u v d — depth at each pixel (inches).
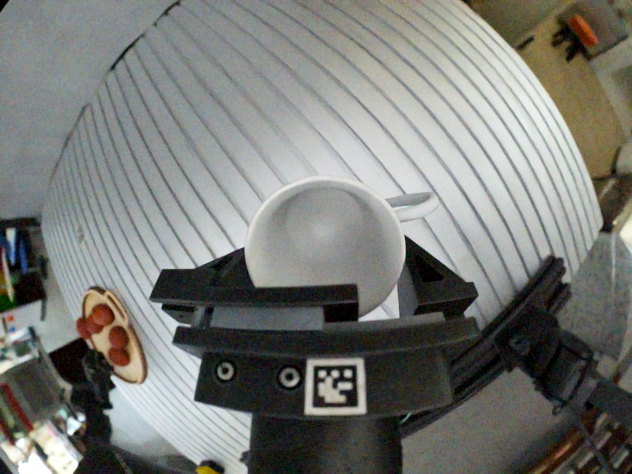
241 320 2.73
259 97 13.65
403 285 4.41
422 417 13.05
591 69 32.24
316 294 2.80
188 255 15.15
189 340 2.44
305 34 12.92
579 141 39.56
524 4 19.09
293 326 2.61
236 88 13.76
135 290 15.90
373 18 12.32
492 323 13.20
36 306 58.75
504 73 11.67
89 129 15.33
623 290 10.40
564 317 23.90
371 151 13.47
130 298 16.07
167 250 15.18
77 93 12.72
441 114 12.71
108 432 9.39
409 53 12.43
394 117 13.05
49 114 10.99
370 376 2.12
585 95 36.03
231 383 2.17
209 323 2.94
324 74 13.15
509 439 25.20
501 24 30.69
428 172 13.17
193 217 14.74
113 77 14.59
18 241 56.10
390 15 12.15
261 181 14.11
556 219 12.30
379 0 12.04
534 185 12.35
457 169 12.96
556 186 12.05
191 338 2.46
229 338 2.46
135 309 16.12
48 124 11.57
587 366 4.50
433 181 13.19
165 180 15.03
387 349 2.18
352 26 12.56
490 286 13.79
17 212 12.89
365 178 13.56
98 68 13.10
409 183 13.34
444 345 2.16
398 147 13.65
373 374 2.13
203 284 3.08
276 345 2.36
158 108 14.36
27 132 9.19
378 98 13.02
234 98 13.79
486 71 11.88
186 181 14.58
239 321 2.72
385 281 4.57
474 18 11.24
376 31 12.45
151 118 14.58
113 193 15.39
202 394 2.06
